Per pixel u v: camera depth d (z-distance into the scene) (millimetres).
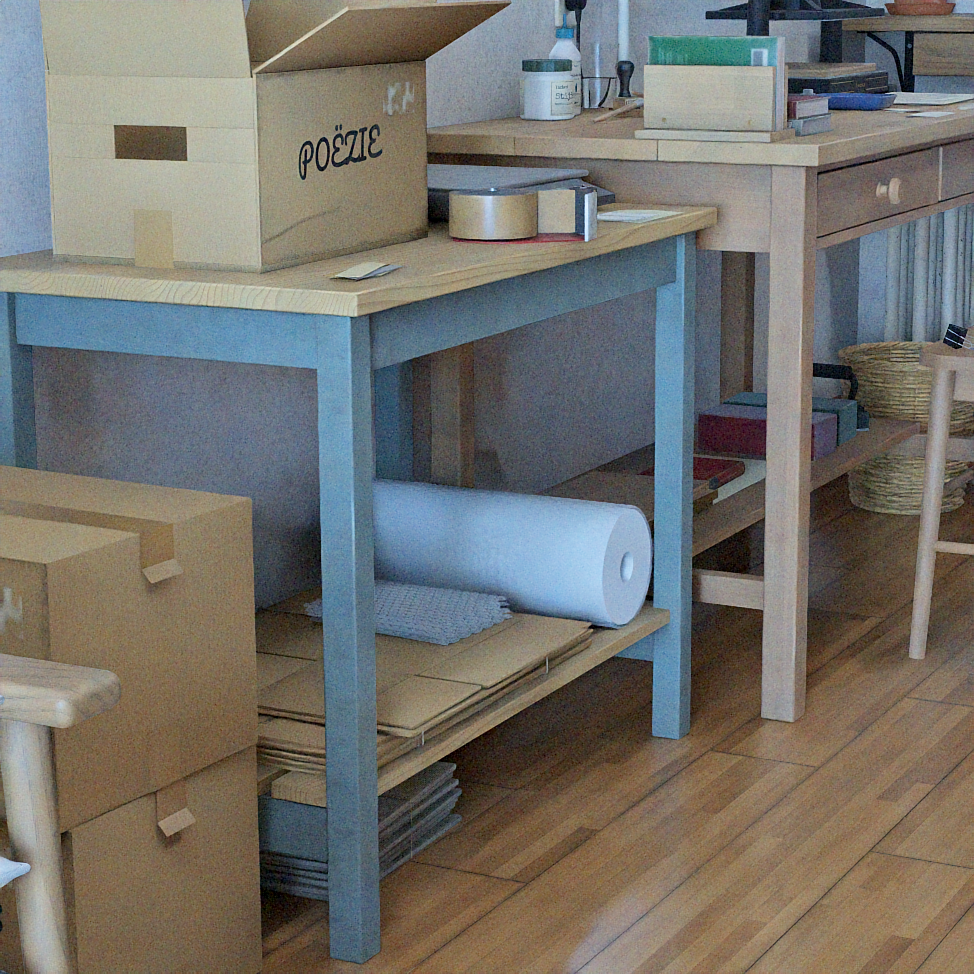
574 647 2938
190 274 2444
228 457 3071
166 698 2259
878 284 5151
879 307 5160
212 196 2453
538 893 2665
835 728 3230
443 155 3334
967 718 3268
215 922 2379
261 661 2770
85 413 2797
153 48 2445
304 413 3223
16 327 2542
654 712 3192
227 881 2391
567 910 2617
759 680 3447
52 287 2469
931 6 4758
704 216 3040
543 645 2826
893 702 3341
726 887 2678
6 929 2216
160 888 2288
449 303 2529
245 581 2349
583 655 2945
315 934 2556
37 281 2477
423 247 2662
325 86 2524
